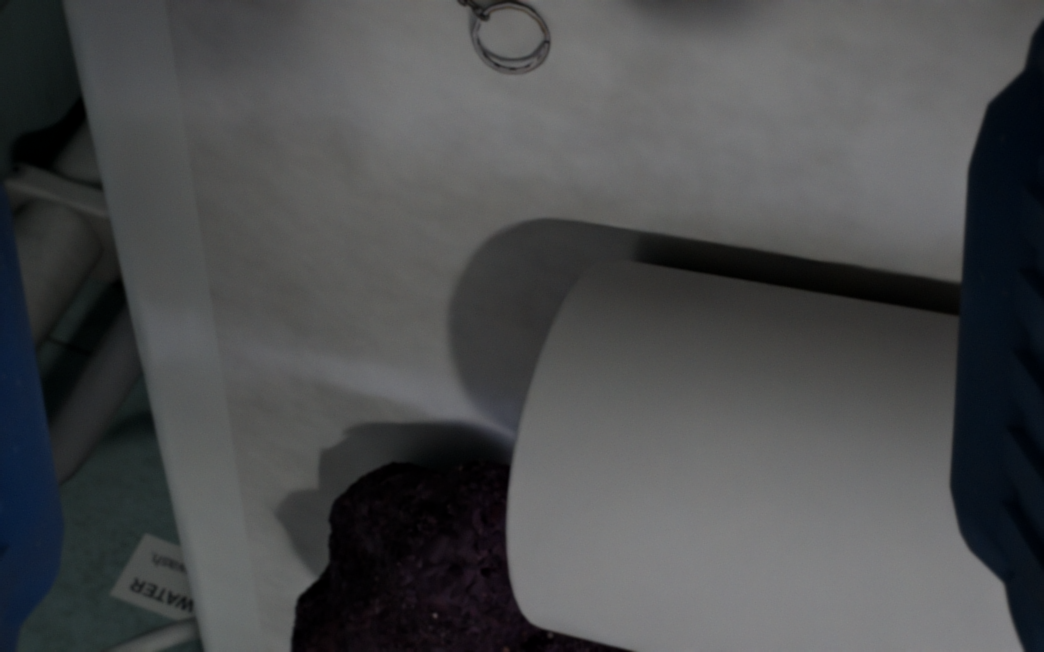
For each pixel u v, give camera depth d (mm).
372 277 275
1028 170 92
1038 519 93
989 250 96
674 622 218
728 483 209
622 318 222
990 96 202
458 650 283
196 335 310
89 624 690
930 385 207
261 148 260
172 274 297
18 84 777
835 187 223
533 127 234
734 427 210
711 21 208
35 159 816
